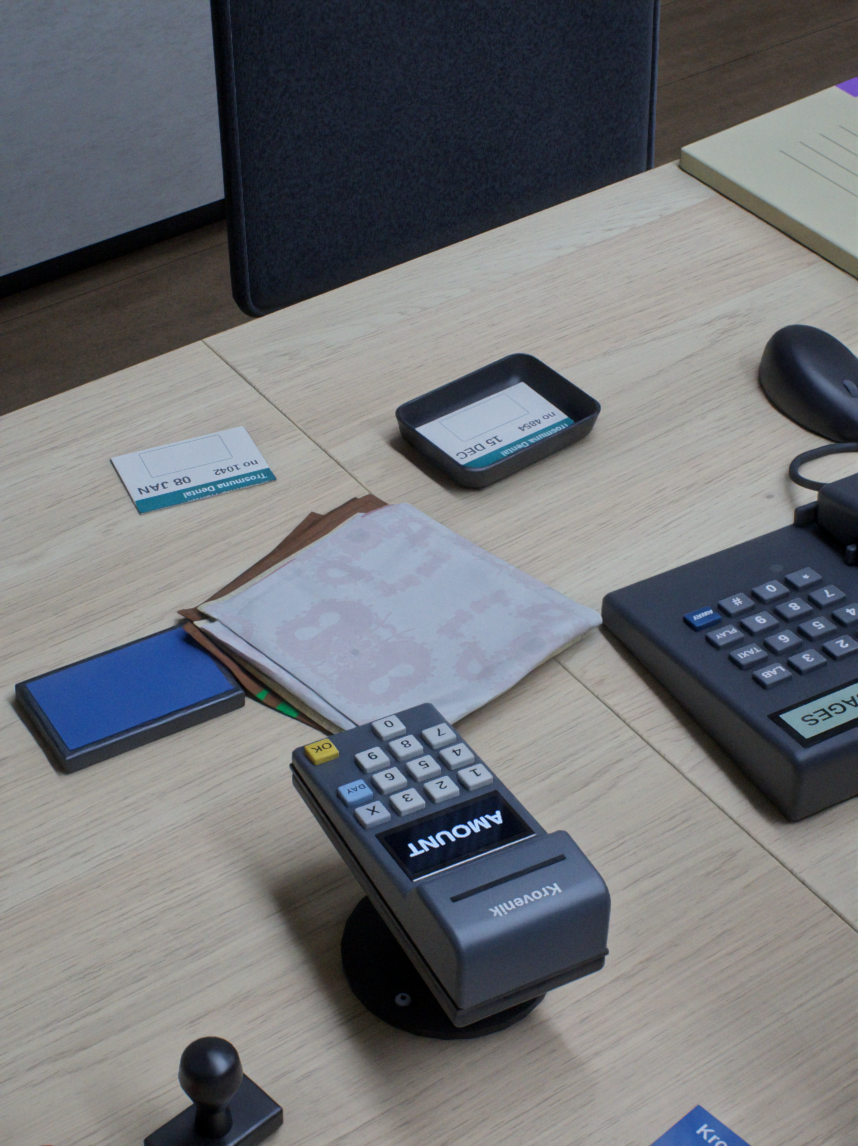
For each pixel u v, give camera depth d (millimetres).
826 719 1268
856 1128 1122
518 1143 1111
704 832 1266
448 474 1489
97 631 1377
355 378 1572
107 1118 1117
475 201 2122
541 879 1094
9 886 1226
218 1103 1067
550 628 1360
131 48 2773
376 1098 1129
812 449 1515
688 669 1316
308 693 1319
